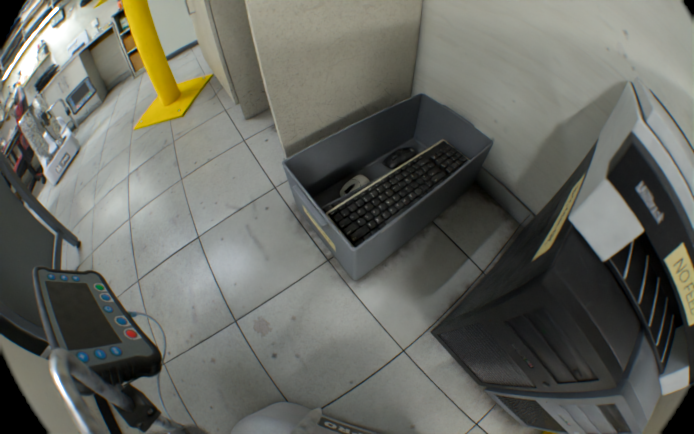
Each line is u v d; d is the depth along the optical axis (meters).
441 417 0.402
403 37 0.602
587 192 0.182
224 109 1.054
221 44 0.683
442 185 0.527
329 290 0.599
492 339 0.298
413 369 0.482
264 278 0.614
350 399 0.444
